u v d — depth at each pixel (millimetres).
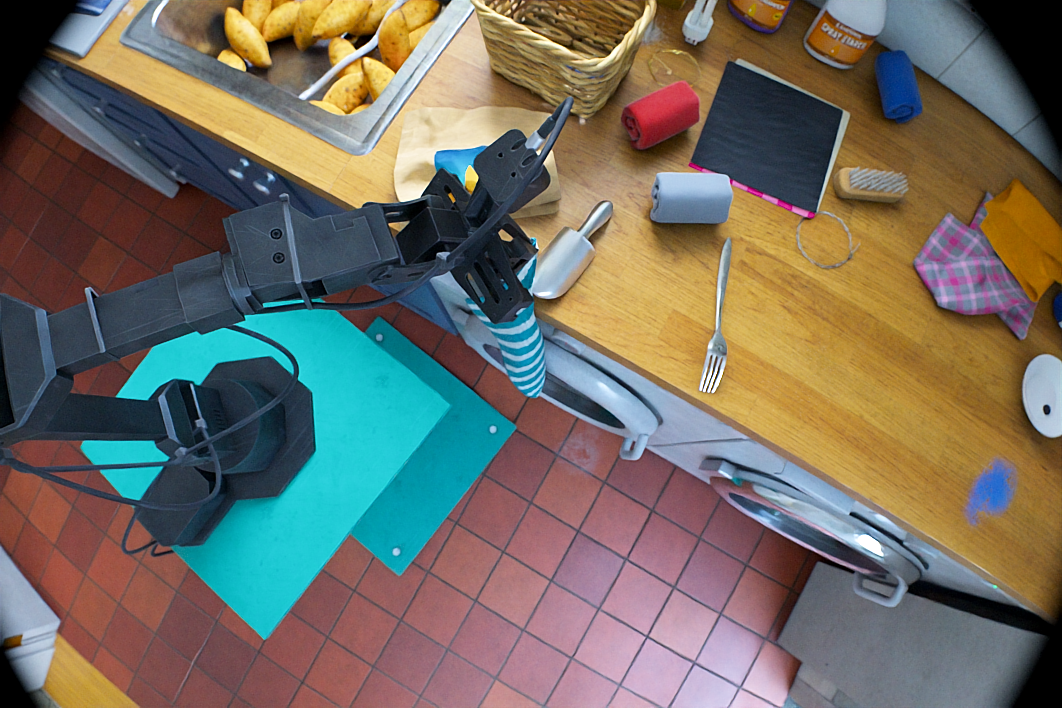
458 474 1458
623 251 618
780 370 595
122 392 736
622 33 613
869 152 635
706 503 1451
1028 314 596
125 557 1443
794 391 592
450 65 657
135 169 1373
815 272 612
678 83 593
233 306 336
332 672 1396
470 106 648
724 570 1424
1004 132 641
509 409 1495
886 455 580
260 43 812
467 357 1518
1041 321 601
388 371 736
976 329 600
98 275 1572
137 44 672
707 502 1451
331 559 1441
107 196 1613
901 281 609
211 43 805
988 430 582
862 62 655
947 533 565
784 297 608
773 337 601
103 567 1439
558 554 1436
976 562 559
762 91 644
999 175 631
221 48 829
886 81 607
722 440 865
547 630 1408
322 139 644
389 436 723
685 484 1459
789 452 583
